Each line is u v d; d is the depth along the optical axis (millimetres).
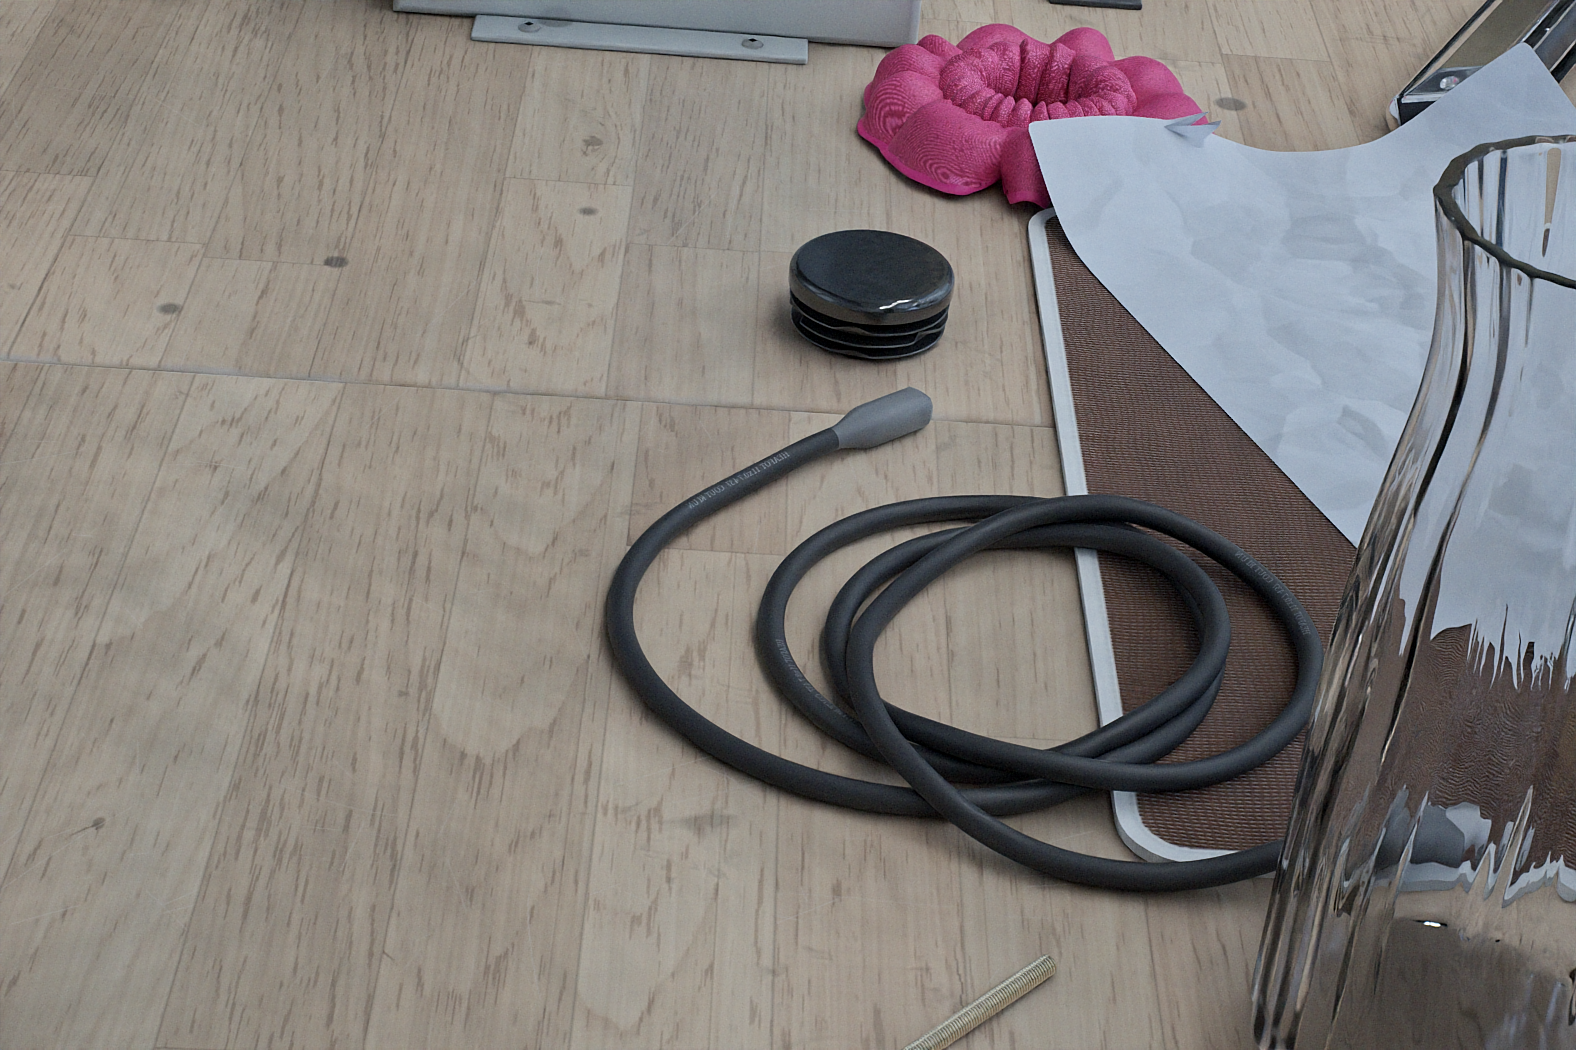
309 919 634
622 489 794
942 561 767
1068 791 689
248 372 830
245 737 686
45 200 906
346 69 1008
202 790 668
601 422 823
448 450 803
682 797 683
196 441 795
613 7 1053
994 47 1021
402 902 642
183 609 728
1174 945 654
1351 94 1071
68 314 847
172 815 660
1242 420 850
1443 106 1025
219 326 849
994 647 747
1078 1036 625
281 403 816
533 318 871
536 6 1052
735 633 741
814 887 659
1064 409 847
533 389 836
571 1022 614
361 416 814
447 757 687
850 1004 627
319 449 797
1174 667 741
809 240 886
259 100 981
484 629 733
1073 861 666
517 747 693
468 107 991
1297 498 817
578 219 928
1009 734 716
